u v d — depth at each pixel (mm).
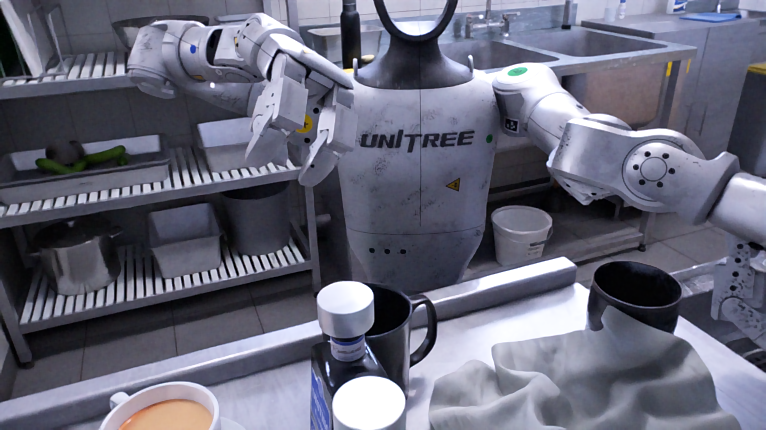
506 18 2458
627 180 397
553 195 2869
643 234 2467
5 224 1710
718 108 2648
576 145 411
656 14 2798
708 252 2487
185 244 2019
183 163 2061
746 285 364
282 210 2175
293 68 473
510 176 2947
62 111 2048
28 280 2091
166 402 467
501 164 2893
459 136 680
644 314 517
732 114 2700
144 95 2128
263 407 547
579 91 2059
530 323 654
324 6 2246
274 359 596
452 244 751
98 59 1878
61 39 1959
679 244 2556
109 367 1911
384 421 295
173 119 2201
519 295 698
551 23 2634
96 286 1998
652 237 2619
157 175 1890
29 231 2168
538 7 2575
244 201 2073
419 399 551
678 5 2749
